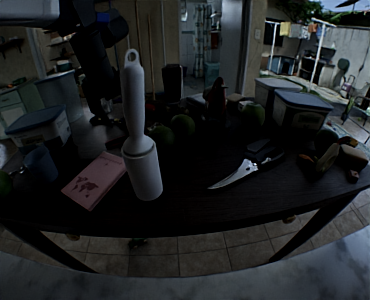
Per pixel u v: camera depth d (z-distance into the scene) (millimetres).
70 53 3061
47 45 2952
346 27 2993
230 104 617
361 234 163
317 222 465
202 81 3903
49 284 134
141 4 1381
